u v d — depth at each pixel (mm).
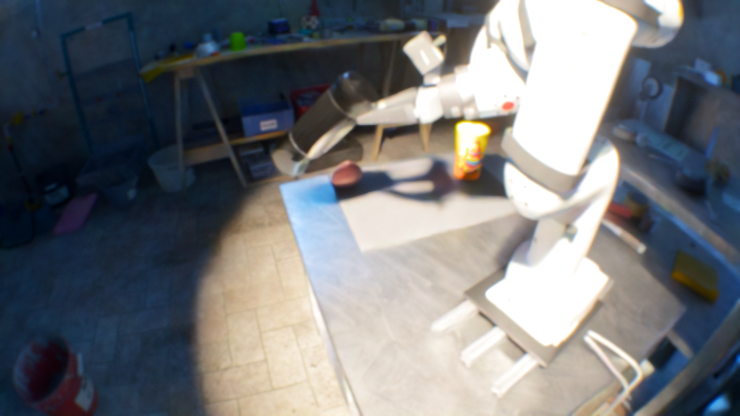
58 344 855
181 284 1391
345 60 2520
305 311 1297
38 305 1181
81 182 1634
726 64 1521
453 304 558
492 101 460
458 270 622
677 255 900
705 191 673
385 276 617
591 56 221
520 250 510
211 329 1206
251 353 1130
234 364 1087
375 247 676
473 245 677
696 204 643
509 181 347
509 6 394
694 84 1837
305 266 643
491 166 938
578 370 429
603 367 424
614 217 1101
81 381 803
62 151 1992
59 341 848
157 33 1920
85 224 1729
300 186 873
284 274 1461
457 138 841
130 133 2176
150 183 2121
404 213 764
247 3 2055
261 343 1168
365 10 2365
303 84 2504
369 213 766
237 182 2099
